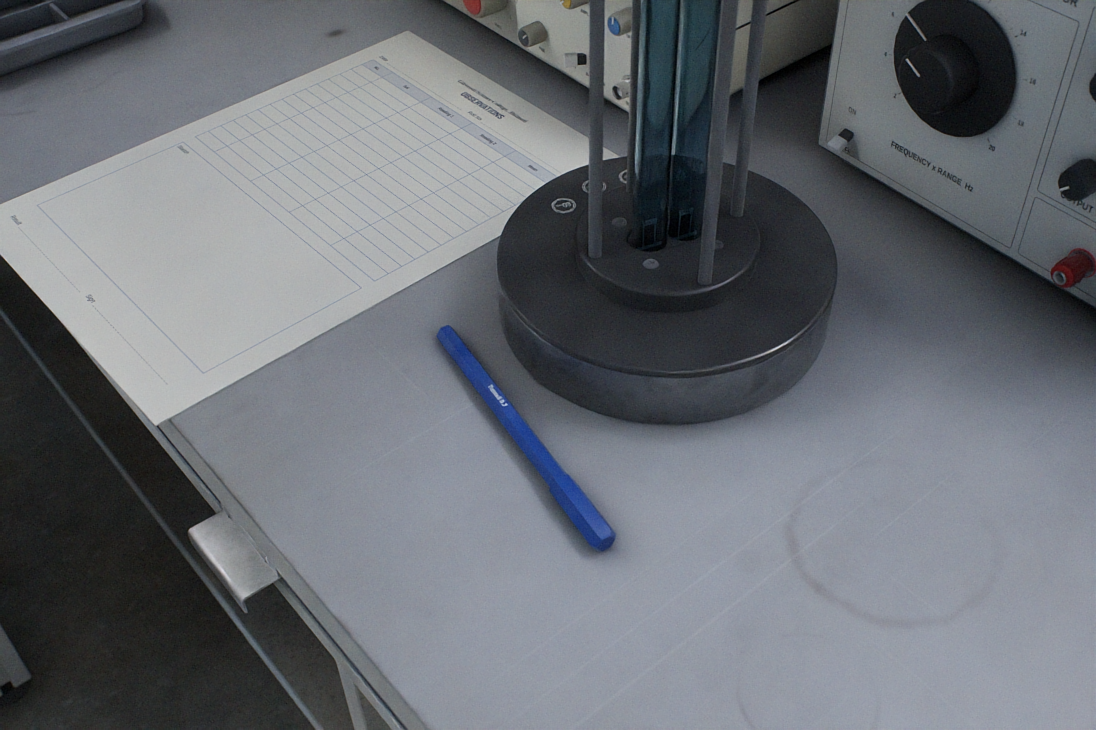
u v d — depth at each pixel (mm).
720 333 527
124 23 792
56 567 1390
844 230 633
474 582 476
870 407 540
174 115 726
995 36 538
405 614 466
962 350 566
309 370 564
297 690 1133
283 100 734
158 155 694
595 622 462
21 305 1541
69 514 1447
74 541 1417
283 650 1165
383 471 519
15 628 1331
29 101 740
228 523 634
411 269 615
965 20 546
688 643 454
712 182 495
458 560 484
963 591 469
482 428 536
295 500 508
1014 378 552
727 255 548
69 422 1557
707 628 459
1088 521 492
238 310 595
